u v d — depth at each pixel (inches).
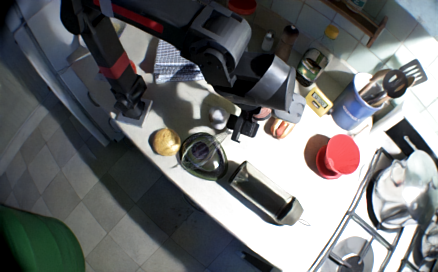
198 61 10.64
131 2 9.05
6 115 42.93
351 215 22.44
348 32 23.75
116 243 48.89
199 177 22.55
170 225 52.92
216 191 22.68
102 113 45.66
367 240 22.52
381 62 22.97
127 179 56.11
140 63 27.84
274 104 11.78
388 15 17.90
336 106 26.17
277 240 21.20
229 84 11.36
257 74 11.13
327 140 26.21
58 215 48.58
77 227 48.50
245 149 24.74
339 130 26.95
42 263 26.69
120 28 26.95
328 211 22.84
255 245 20.83
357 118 23.92
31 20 17.95
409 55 19.01
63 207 49.87
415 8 7.53
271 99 11.61
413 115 20.48
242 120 16.63
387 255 21.67
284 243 21.11
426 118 21.85
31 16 17.57
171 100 26.14
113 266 46.09
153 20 9.70
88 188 53.45
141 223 52.11
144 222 52.32
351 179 25.69
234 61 10.20
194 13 9.88
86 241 47.45
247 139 25.22
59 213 48.89
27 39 19.21
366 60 24.58
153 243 50.46
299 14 27.02
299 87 28.78
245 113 16.61
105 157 57.57
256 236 21.22
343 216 23.73
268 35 27.93
